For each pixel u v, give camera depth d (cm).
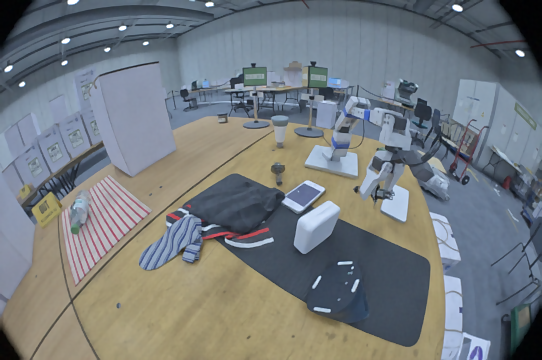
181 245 28.9
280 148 65.7
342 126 44.5
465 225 95.6
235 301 22.2
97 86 31.5
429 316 13.8
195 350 15.0
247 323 19.3
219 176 50.6
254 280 25.2
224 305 21.5
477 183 154.5
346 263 23.4
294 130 81.6
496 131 121.2
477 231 83.6
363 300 18.8
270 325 19.0
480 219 93.8
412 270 22.1
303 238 25.8
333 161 53.8
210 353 14.9
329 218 25.4
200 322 18.8
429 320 13.2
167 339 15.5
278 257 28.4
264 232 32.9
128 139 47.4
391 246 27.5
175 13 616.6
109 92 33.9
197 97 1062.4
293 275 25.4
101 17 254.3
